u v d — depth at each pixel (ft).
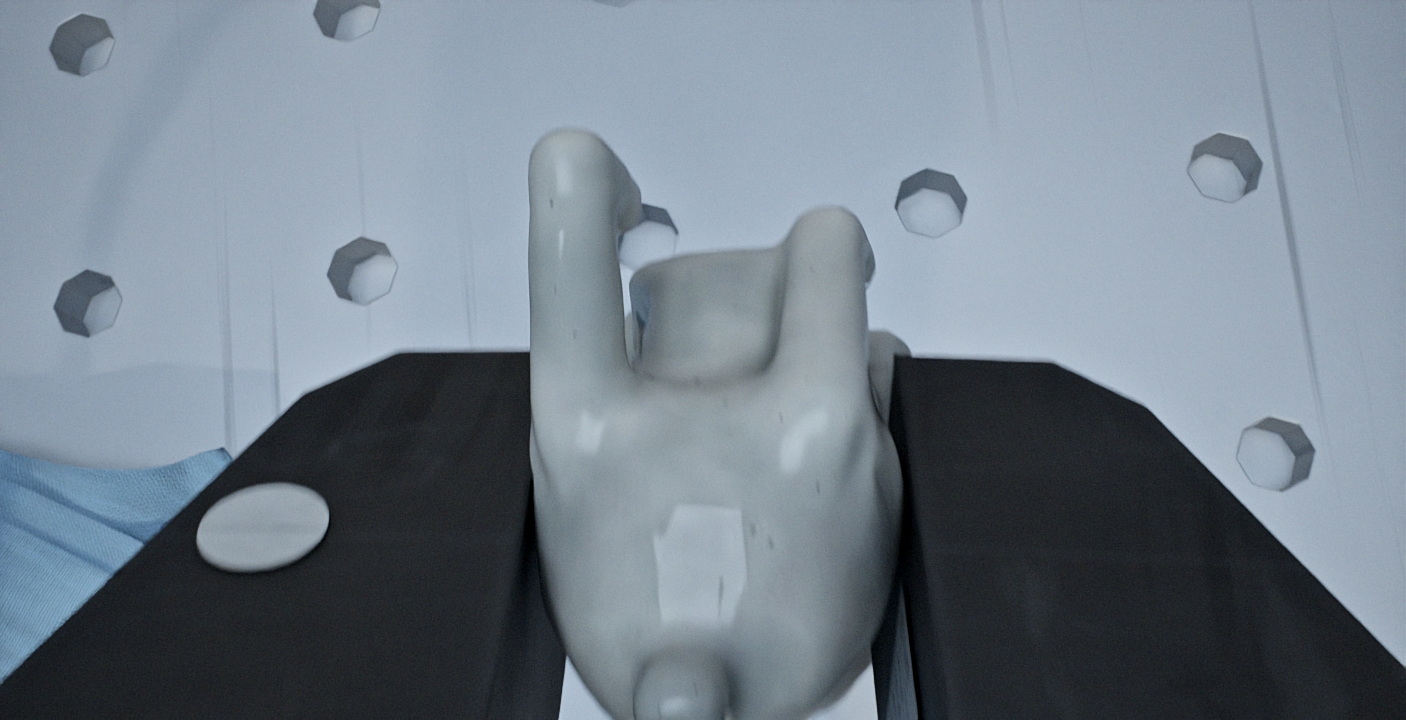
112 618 0.266
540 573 0.291
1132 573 0.277
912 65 0.942
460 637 0.262
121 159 0.974
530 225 0.279
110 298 0.998
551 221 0.274
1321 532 0.868
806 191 0.932
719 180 0.938
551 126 0.954
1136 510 0.291
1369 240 0.898
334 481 0.297
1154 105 0.924
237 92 0.976
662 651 0.261
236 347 0.943
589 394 0.277
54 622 0.835
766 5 0.957
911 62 0.942
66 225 0.968
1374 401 0.880
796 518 0.269
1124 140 0.921
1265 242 0.903
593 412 0.277
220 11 0.988
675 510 0.268
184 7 0.990
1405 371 0.882
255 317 0.946
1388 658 0.260
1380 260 0.895
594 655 0.273
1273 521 0.872
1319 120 0.914
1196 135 0.918
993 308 0.909
